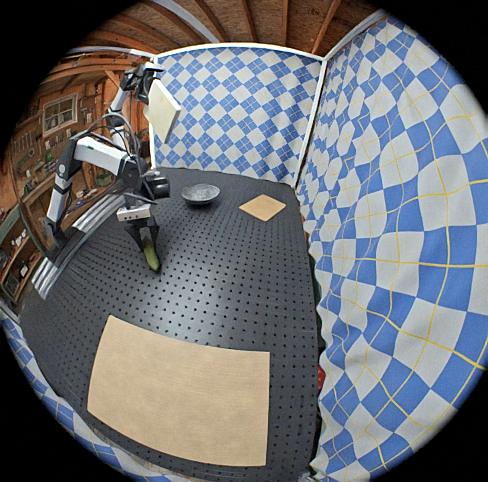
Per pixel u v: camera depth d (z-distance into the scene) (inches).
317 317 24.69
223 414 7.48
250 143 34.68
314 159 27.56
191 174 37.45
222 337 12.73
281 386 10.27
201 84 24.76
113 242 17.75
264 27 26.41
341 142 15.91
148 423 4.95
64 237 12.82
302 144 33.09
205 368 10.26
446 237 3.71
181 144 36.20
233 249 21.00
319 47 34.23
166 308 13.57
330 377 9.88
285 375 10.75
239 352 11.83
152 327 11.81
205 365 10.45
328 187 20.17
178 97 26.84
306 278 19.17
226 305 15.17
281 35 31.50
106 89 42.34
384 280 8.26
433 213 4.75
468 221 2.33
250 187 35.66
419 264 5.36
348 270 13.40
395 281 6.96
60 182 8.02
